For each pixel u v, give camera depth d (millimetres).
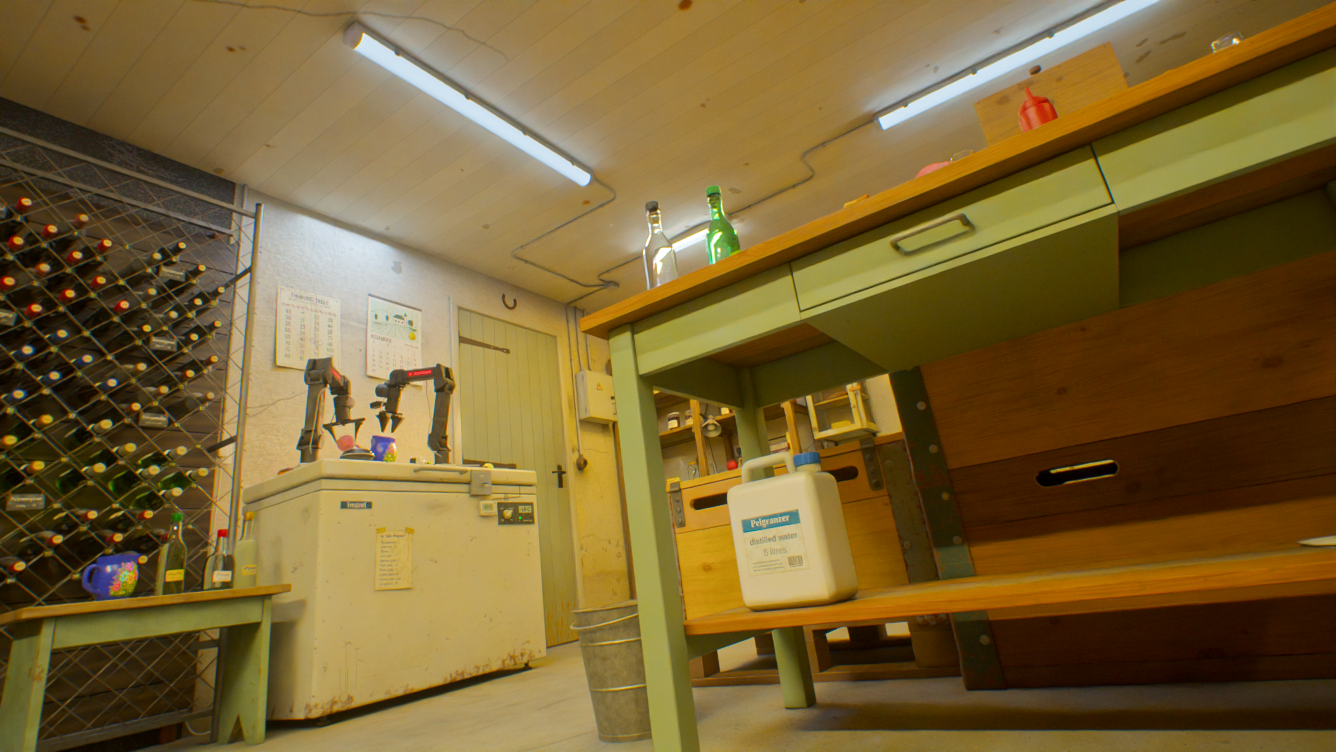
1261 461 1146
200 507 2477
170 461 2241
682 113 2986
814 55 2754
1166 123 814
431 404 3552
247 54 2354
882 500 1622
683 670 1062
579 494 4322
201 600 1900
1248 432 1163
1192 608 1159
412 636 2372
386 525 2414
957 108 3236
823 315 1038
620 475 4667
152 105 2515
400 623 2349
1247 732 872
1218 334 1215
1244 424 1168
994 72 2914
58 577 2097
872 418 4110
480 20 2355
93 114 2516
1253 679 1099
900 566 1567
